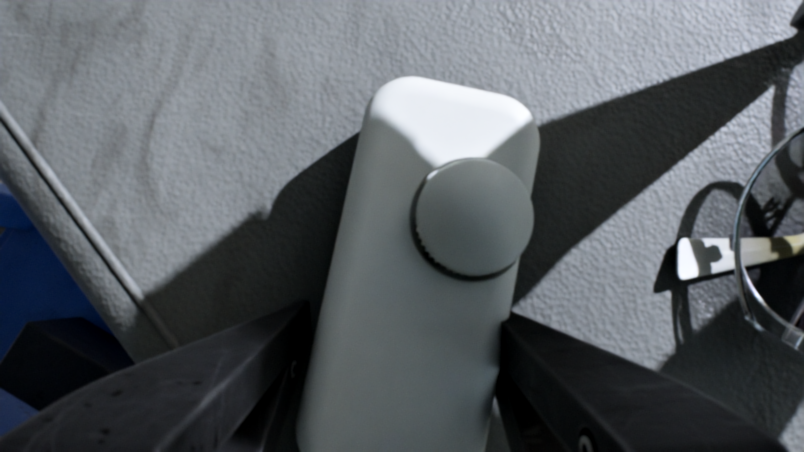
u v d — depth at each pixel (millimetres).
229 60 156
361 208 126
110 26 156
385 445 120
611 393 87
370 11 159
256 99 155
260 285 149
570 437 88
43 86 153
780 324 153
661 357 151
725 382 151
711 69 161
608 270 153
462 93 130
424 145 128
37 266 659
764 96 160
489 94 132
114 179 151
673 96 159
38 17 155
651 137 158
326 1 159
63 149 152
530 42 160
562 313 151
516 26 160
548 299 152
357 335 123
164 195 151
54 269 660
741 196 146
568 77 159
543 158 156
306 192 153
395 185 127
